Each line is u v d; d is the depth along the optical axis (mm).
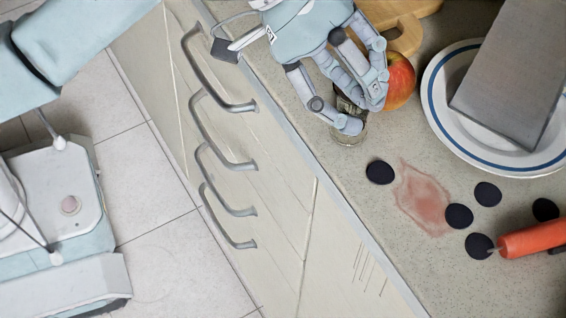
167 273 1593
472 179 712
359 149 725
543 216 689
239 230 1293
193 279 1588
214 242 1644
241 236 1300
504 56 658
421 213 686
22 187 1421
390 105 730
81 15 520
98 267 1447
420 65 795
